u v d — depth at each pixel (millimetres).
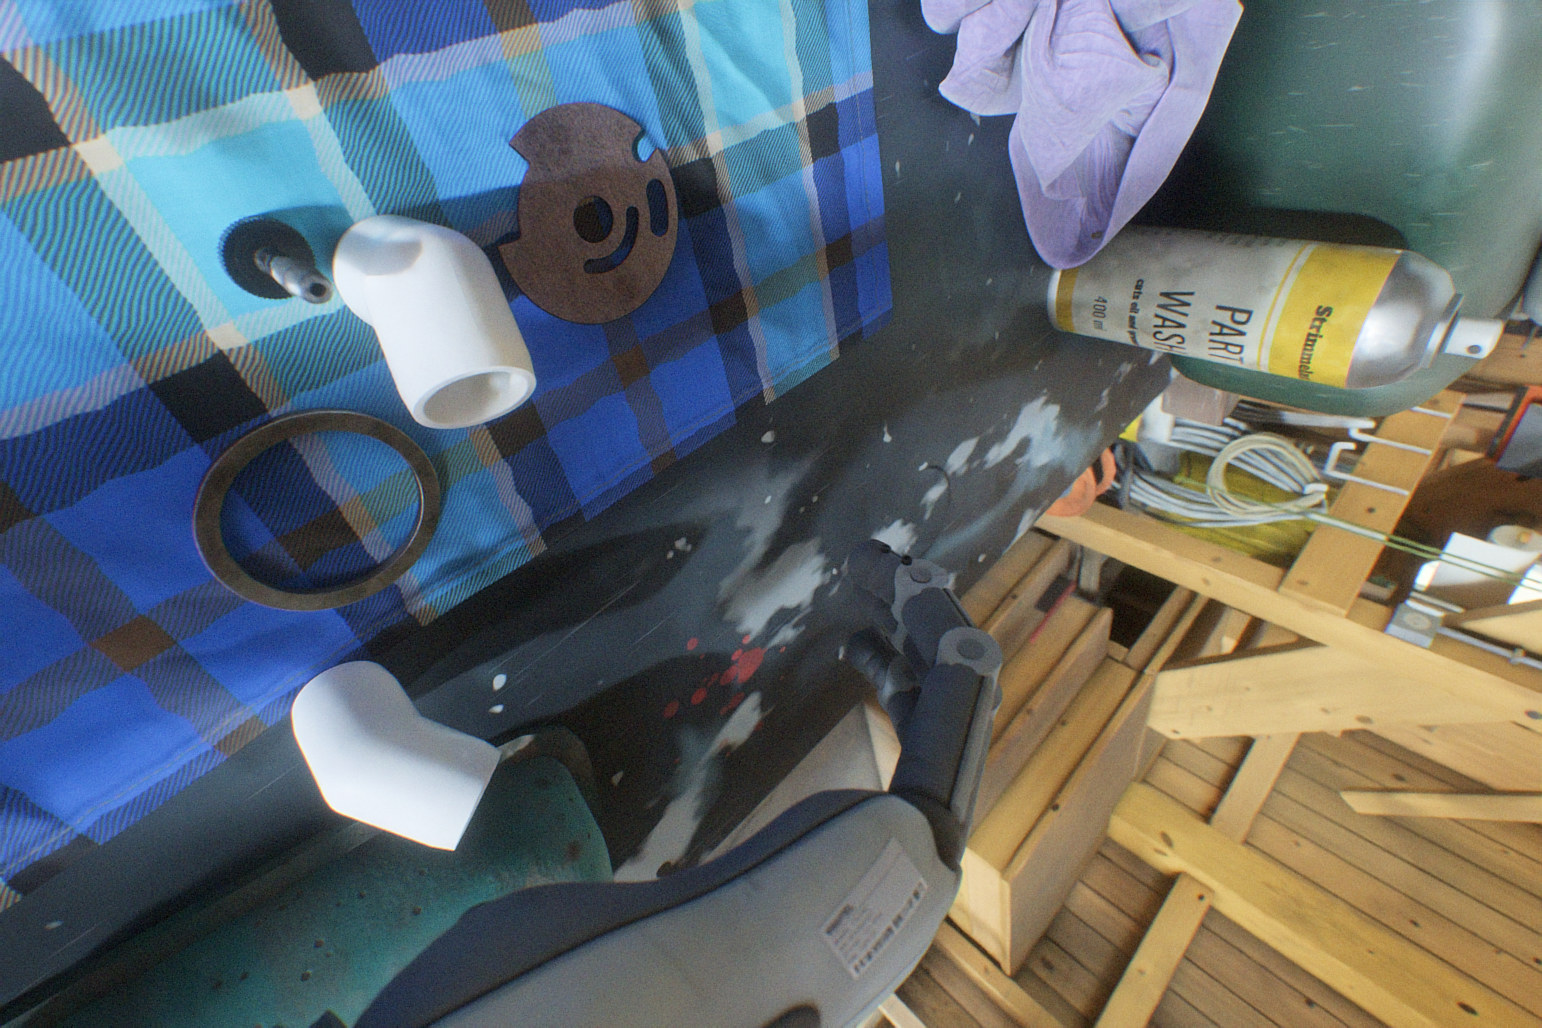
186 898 195
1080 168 376
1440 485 2327
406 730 183
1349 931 2499
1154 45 380
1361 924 2507
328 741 179
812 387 299
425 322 140
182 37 137
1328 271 321
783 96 237
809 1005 98
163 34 135
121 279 143
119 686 166
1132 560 2198
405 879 214
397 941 201
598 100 195
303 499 179
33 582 149
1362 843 2862
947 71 289
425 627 216
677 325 240
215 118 144
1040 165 328
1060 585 2499
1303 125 376
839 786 2321
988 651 143
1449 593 1884
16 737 156
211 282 152
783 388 286
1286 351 336
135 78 134
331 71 154
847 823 108
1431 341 307
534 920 94
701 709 324
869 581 168
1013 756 2329
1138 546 2149
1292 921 2556
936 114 293
